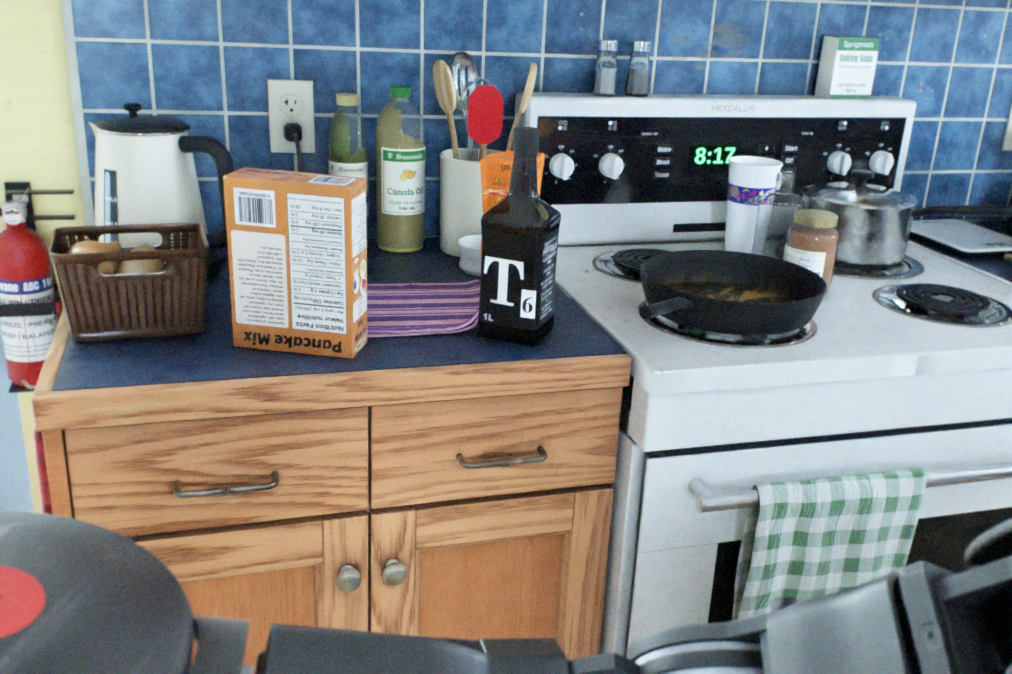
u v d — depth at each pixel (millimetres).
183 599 284
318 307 1203
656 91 1803
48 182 1569
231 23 1558
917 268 1739
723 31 1800
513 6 1675
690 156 1774
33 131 1538
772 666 285
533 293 1264
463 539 1315
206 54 1563
